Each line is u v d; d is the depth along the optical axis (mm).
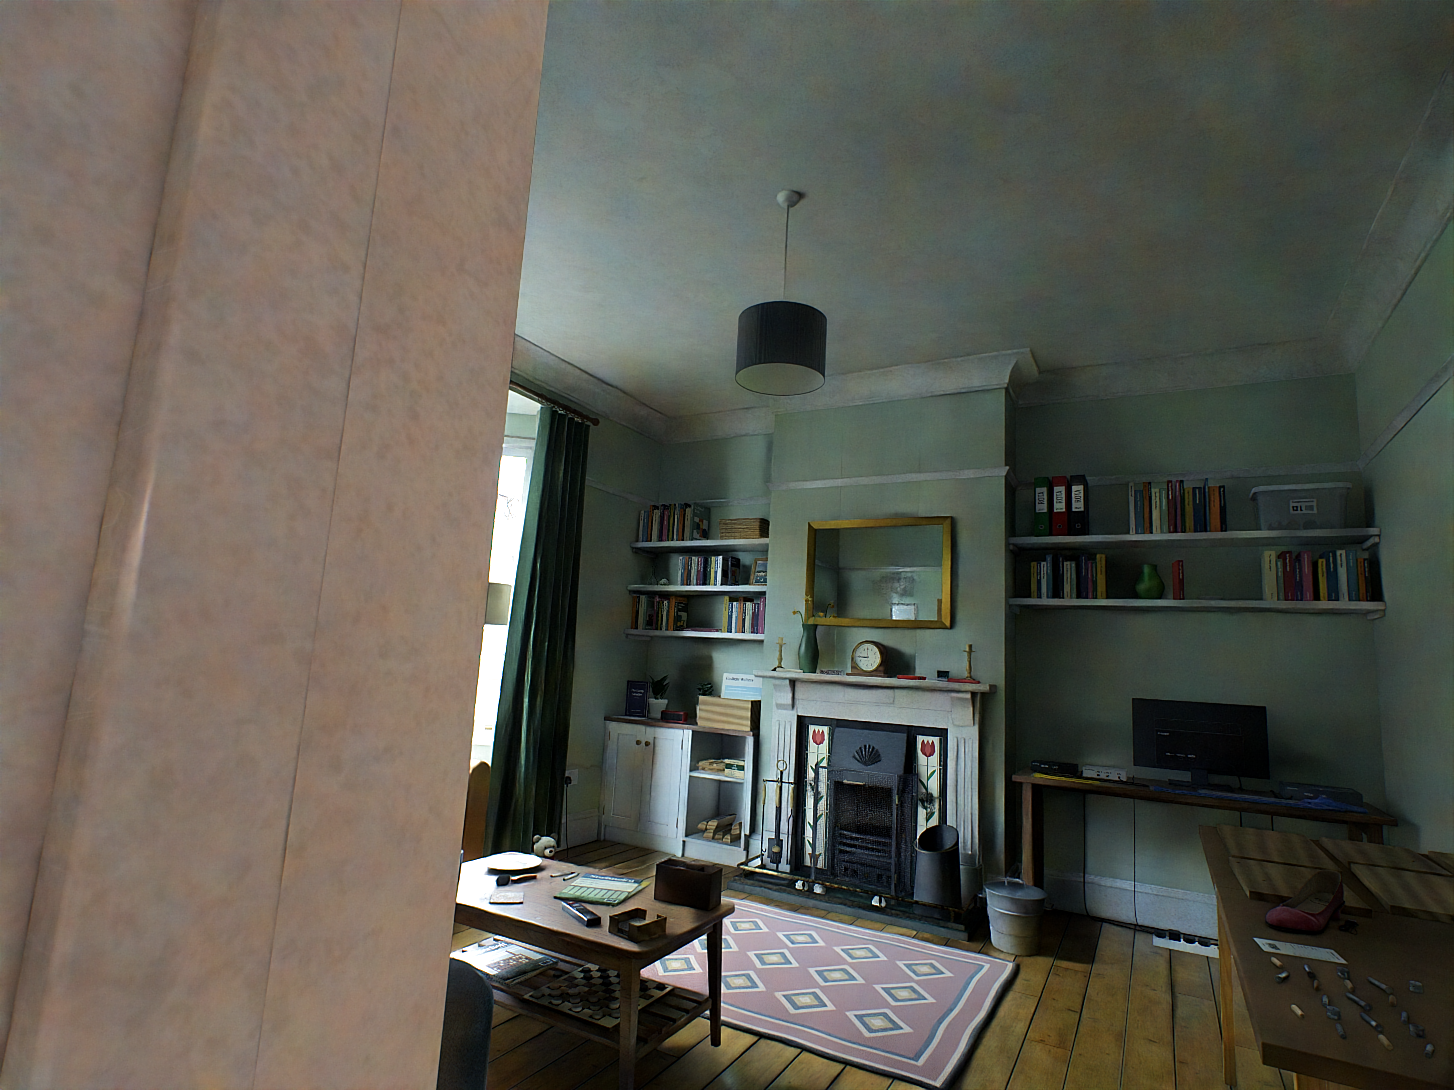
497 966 2491
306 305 140
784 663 4590
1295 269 3155
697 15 2073
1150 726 3773
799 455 4767
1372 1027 1054
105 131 124
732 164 2687
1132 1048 2531
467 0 191
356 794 159
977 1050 2459
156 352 121
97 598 117
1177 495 3840
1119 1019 2744
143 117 128
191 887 121
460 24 189
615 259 3379
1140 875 3862
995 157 2575
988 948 3382
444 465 181
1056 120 2388
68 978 107
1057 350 4062
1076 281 3347
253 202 132
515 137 205
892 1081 2253
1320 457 3782
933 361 4288
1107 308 3574
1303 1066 970
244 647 129
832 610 4479
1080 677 4137
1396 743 3282
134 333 126
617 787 4941
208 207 126
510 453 4905
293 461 137
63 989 107
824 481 4634
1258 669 3765
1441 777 2768
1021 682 4275
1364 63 2108
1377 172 2544
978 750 3917
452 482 183
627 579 5316
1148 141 2458
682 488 5589
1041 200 2793
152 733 117
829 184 2769
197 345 124
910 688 4132
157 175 130
